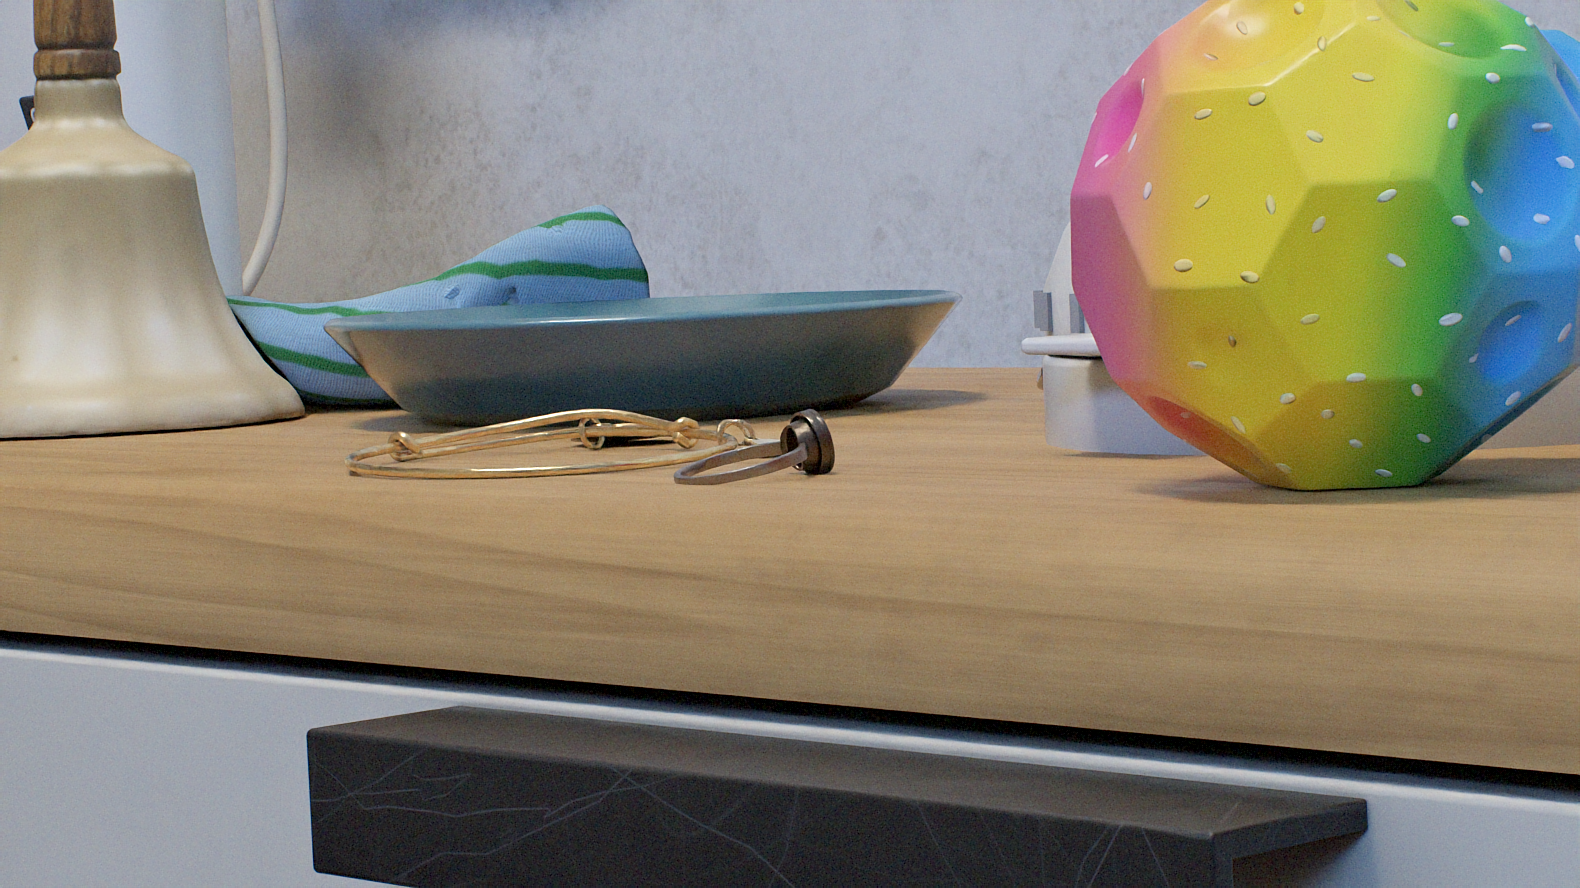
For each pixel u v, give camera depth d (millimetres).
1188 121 473
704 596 504
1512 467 515
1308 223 463
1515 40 479
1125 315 485
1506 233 467
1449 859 419
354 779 518
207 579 585
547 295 806
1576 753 406
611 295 810
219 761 587
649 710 515
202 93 891
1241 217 467
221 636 584
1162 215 474
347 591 560
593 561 520
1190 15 488
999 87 940
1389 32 470
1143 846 416
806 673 491
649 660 513
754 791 461
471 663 540
